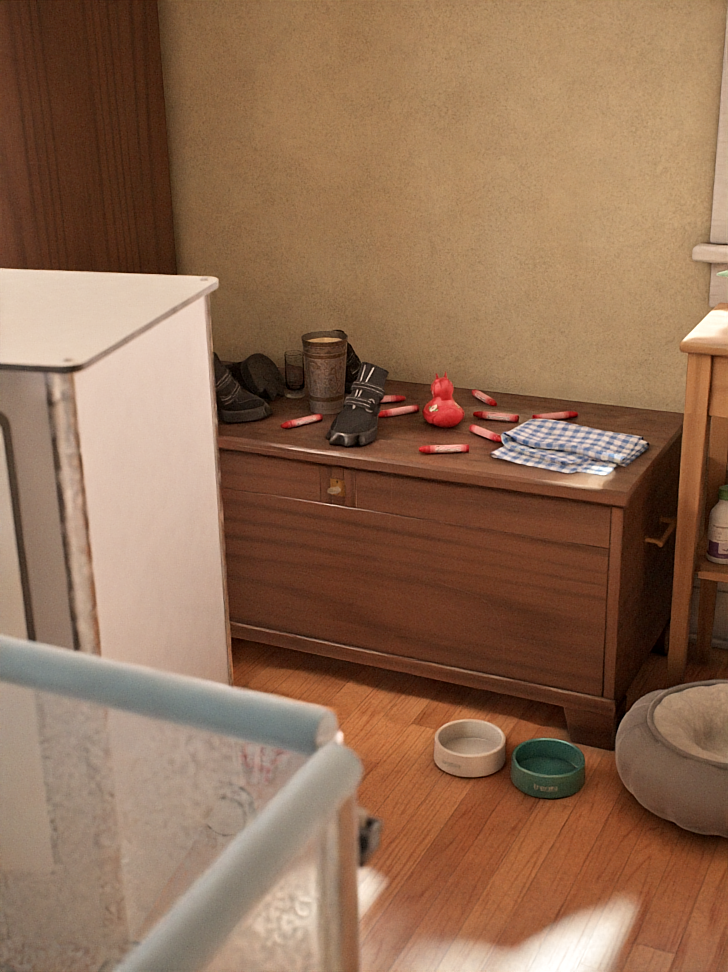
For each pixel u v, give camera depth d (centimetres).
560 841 211.6
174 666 186.2
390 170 268.8
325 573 249.2
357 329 283.6
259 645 274.4
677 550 231.3
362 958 187.8
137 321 165.5
